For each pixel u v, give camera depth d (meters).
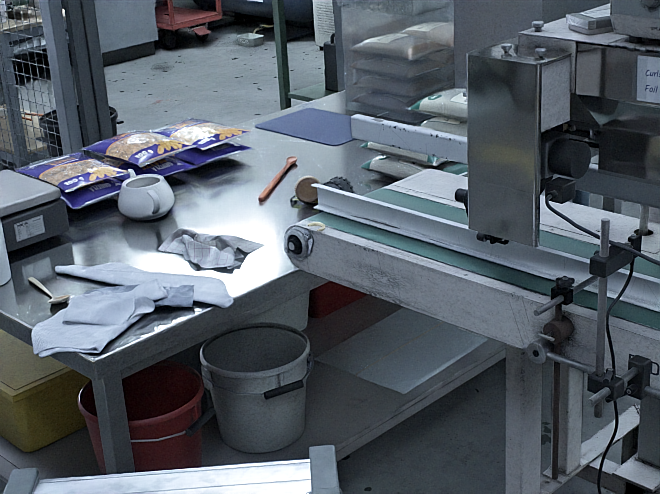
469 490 2.658
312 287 2.336
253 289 2.165
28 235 2.408
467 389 3.094
